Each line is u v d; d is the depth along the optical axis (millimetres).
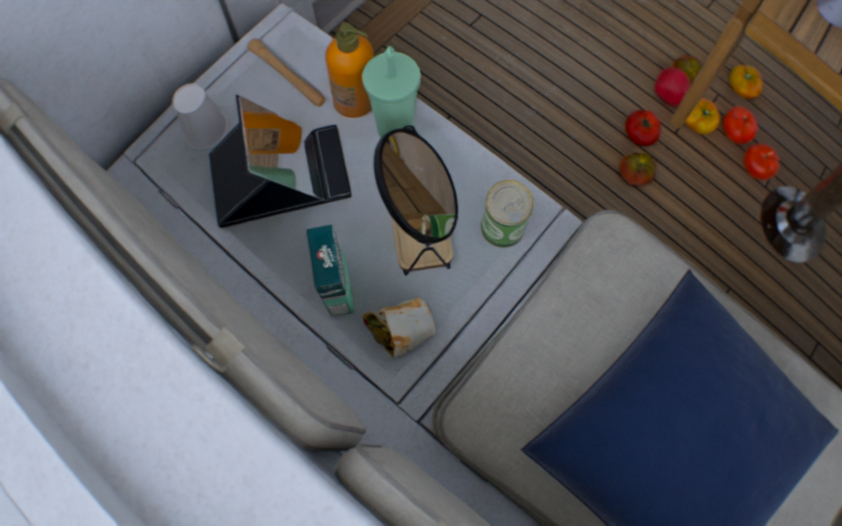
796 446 841
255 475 587
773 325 1528
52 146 748
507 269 1167
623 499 834
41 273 648
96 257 654
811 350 1505
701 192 1638
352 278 1164
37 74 965
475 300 1151
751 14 976
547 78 1741
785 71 1757
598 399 889
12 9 834
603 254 1045
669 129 1694
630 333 999
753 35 937
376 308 1148
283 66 1274
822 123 1704
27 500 518
